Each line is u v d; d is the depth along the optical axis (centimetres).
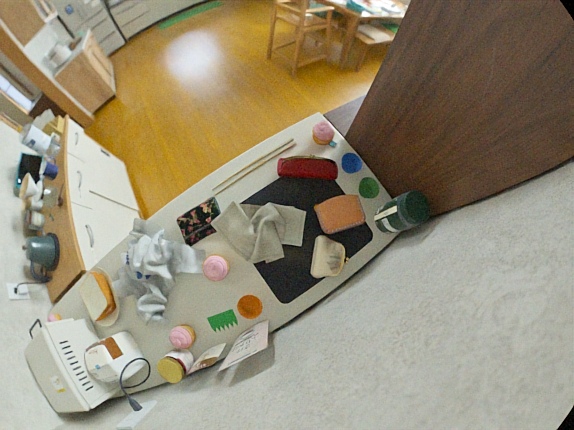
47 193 56.8
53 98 94.9
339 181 50.8
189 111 156.7
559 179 6.5
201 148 147.6
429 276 22.2
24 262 38.9
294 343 32.0
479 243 17.5
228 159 145.1
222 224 47.5
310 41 181.3
